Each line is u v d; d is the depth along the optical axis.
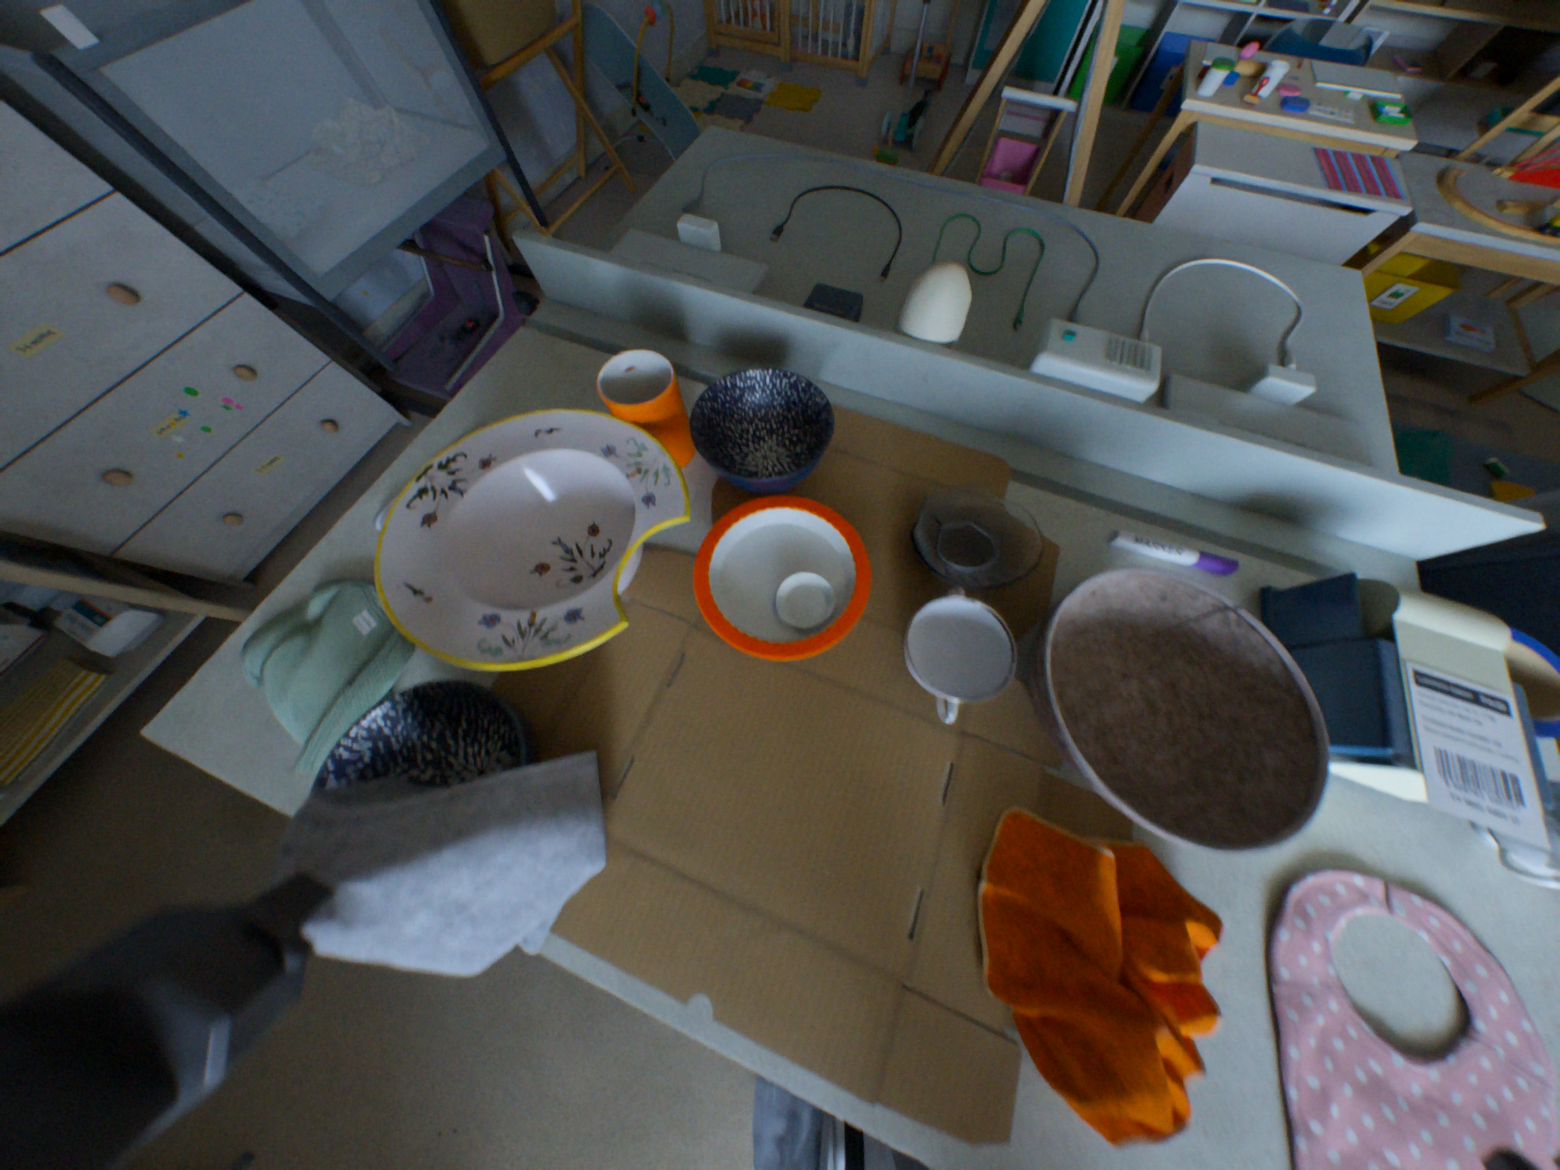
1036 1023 0.249
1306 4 1.761
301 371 1.072
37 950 0.853
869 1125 0.245
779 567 0.364
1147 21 2.050
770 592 0.355
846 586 0.355
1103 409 0.370
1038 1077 0.253
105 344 0.805
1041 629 0.284
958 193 0.603
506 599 0.312
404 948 0.199
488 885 0.224
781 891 0.285
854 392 0.460
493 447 0.333
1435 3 1.636
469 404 0.448
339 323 1.015
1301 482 0.362
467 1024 0.816
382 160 0.991
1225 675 0.301
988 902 0.282
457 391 1.388
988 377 0.385
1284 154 1.204
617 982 0.268
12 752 0.837
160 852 0.918
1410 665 0.274
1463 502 0.329
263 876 0.903
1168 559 0.379
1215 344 0.493
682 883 0.286
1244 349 0.490
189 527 0.990
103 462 0.849
